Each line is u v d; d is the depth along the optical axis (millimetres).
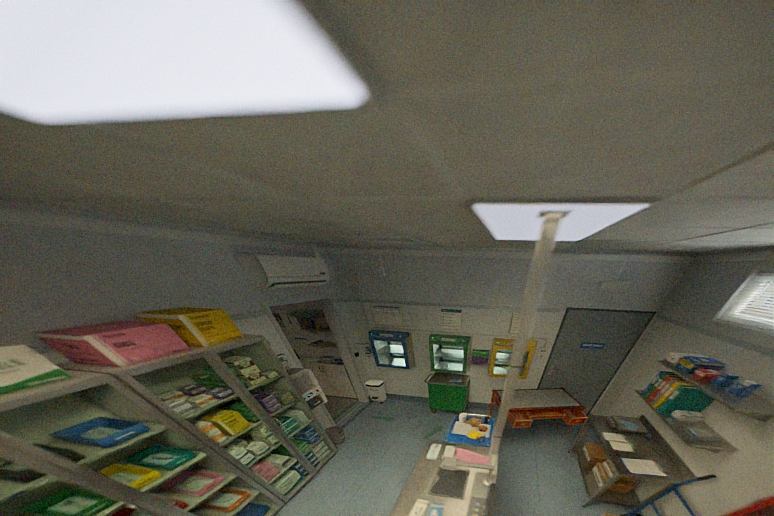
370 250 2670
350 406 4149
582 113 338
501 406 1600
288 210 1023
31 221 1071
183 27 220
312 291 2673
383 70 275
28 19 217
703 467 1797
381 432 3527
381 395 4189
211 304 1798
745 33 220
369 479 2744
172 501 1428
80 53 252
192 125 401
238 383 1702
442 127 382
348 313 3328
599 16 210
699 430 1695
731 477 1584
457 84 301
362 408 4103
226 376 1618
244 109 333
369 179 624
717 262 2034
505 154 465
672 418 1892
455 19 216
